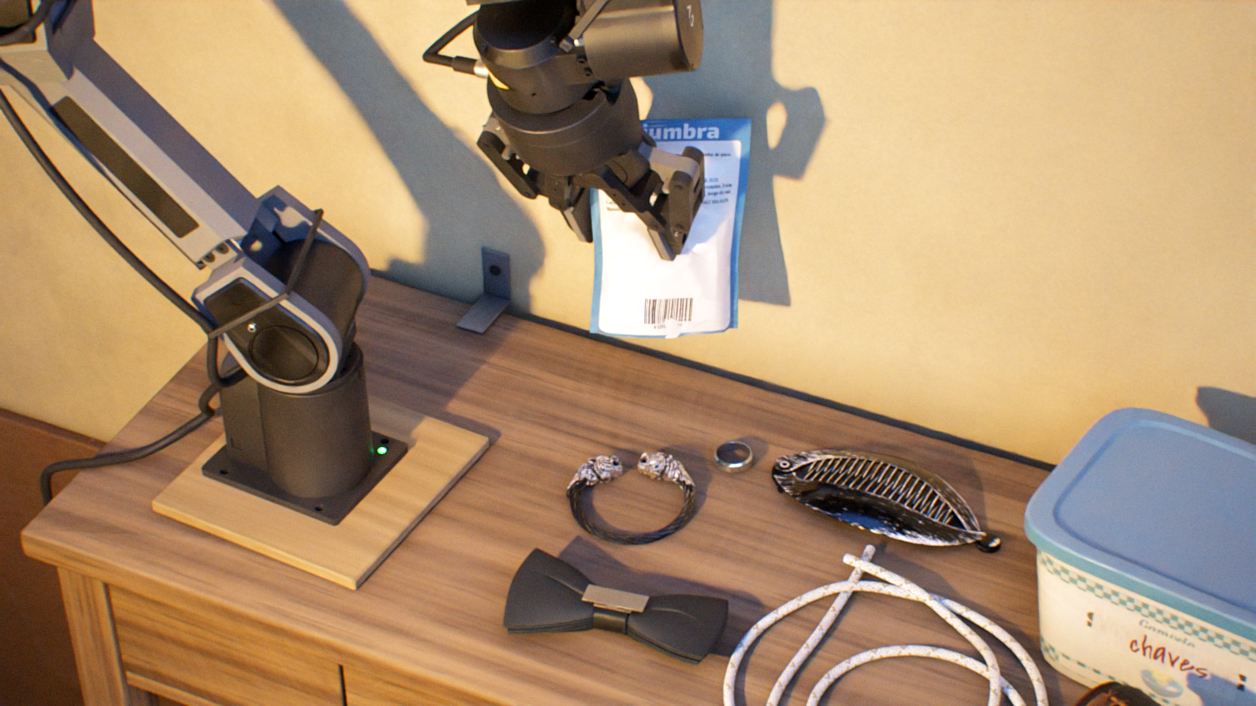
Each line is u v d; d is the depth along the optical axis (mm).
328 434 1653
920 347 1715
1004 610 1610
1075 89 1556
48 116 1546
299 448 1658
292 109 1842
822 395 1774
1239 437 1643
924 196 1647
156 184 1563
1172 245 1586
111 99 1545
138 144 1553
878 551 1652
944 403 1732
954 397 1725
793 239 1711
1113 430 1573
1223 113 1521
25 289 2077
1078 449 1561
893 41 1593
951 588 1626
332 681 1654
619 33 1449
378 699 1642
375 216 1865
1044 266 1636
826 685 1560
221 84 1859
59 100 1539
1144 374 1648
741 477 1707
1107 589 1501
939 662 1578
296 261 1620
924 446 1726
